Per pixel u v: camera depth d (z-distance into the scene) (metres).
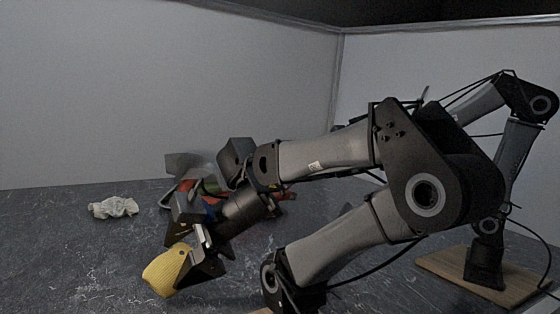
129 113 1.264
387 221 0.368
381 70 1.560
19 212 0.962
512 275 0.854
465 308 0.727
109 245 0.836
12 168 1.108
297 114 1.679
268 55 1.524
